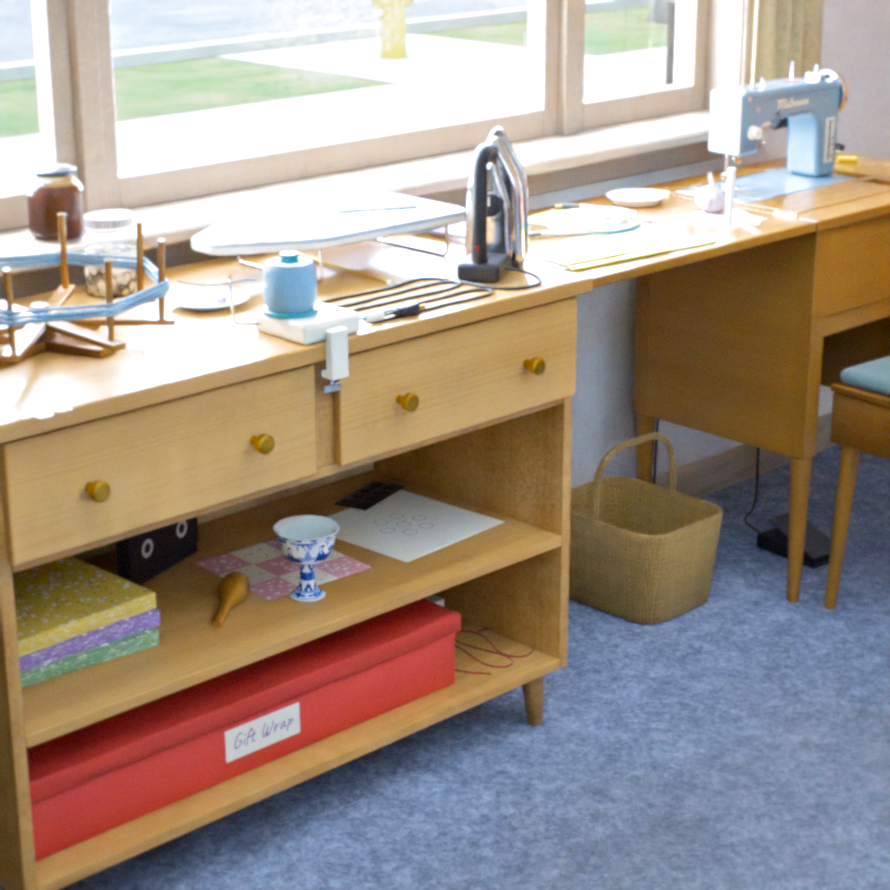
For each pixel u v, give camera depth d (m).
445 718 3.066
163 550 3.008
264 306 2.707
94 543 2.501
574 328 3.039
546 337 2.997
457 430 2.907
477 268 2.977
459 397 2.891
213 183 3.322
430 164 3.585
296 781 2.863
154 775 2.739
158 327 2.744
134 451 2.489
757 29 4.069
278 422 2.650
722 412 3.785
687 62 4.156
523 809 3.014
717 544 3.744
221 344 2.658
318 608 2.884
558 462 3.132
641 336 3.893
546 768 3.140
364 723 3.014
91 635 2.690
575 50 3.847
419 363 2.815
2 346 2.653
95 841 2.677
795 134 3.897
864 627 3.666
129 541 2.920
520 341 2.957
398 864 2.860
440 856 2.882
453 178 3.468
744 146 3.699
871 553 4.022
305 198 3.288
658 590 3.648
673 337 3.833
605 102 3.977
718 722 3.293
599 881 2.814
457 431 2.932
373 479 3.426
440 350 2.840
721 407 3.784
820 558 3.956
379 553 3.092
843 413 3.604
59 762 2.635
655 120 4.057
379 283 2.986
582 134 3.894
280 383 2.637
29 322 2.464
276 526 2.901
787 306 3.612
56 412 2.377
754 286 3.658
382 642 3.003
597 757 3.176
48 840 2.632
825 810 3.008
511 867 2.851
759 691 3.406
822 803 3.028
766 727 3.275
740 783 3.090
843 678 3.455
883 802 3.031
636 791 3.067
